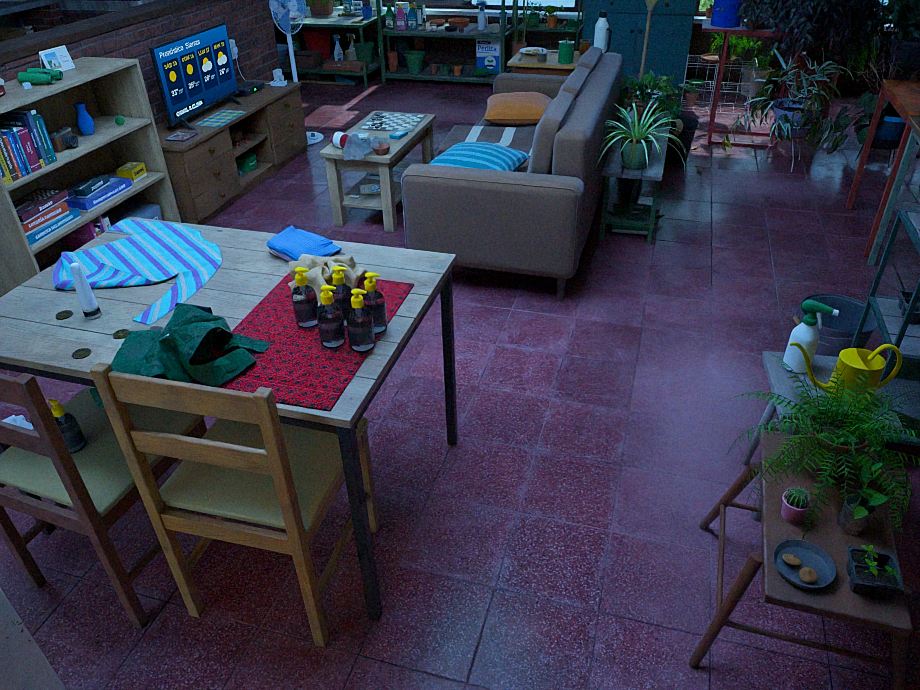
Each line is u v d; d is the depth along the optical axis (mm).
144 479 1665
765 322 3172
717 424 2611
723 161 4852
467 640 1908
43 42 3348
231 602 2021
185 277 2052
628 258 3704
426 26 6431
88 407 2059
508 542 2183
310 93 6520
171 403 1495
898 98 3460
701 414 2659
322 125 5706
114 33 3771
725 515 2043
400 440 2576
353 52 6937
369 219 4177
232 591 2052
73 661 1875
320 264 1991
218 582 2078
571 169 3083
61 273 2093
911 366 2584
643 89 4020
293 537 1641
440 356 3007
